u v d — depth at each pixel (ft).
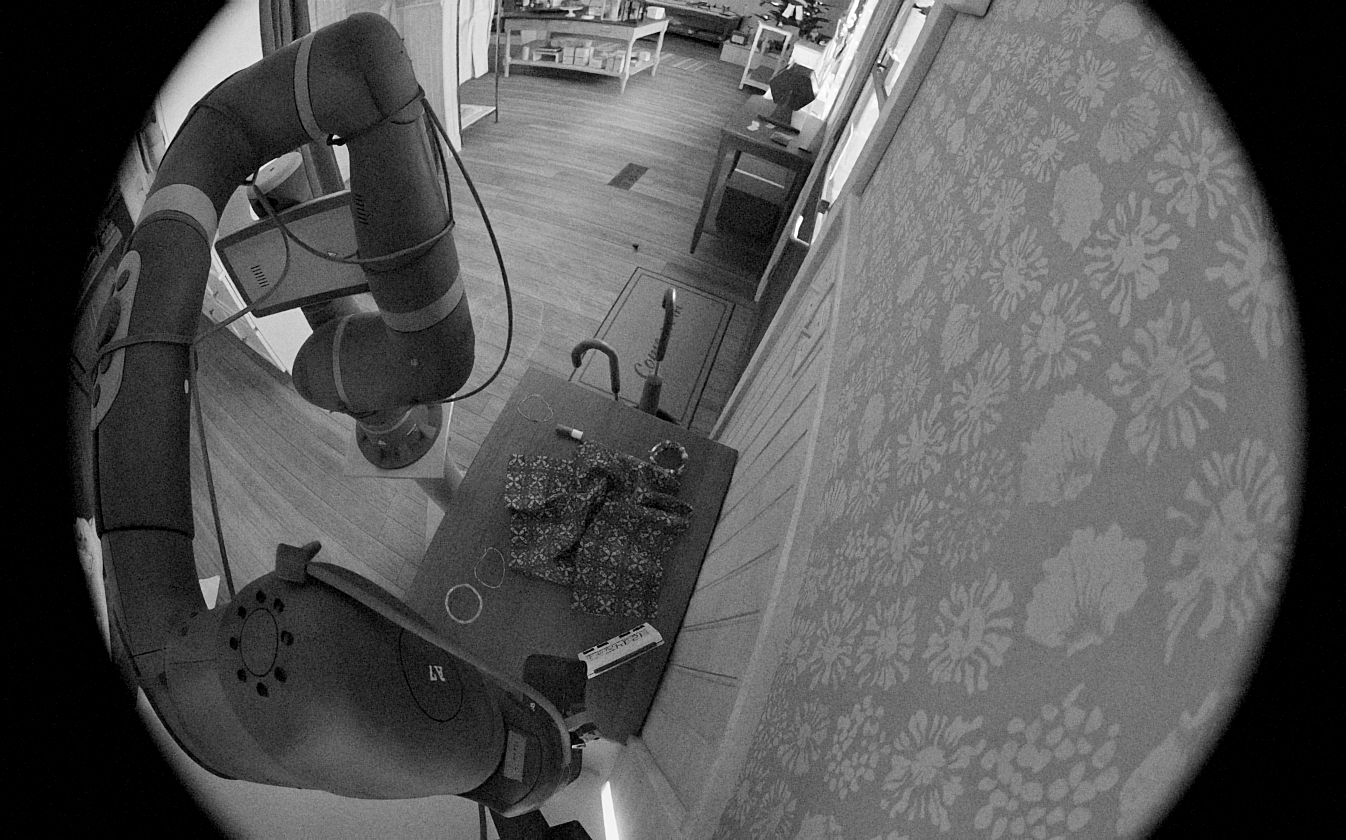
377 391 1.527
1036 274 0.518
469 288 6.468
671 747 1.358
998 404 0.559
